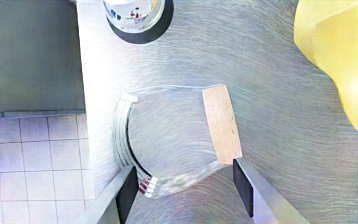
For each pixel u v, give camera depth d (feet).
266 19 0.693
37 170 4.133
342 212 0.694
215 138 0.652
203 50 0.723
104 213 0.255
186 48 0.730
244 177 0.318
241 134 0.722
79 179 4.031
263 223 0.259
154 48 0.744
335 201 0.695
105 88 0.774
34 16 1.870
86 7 0.767
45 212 4.159
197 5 0.718
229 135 0.632
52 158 4.079
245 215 0.734
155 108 0.754
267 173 0.718
